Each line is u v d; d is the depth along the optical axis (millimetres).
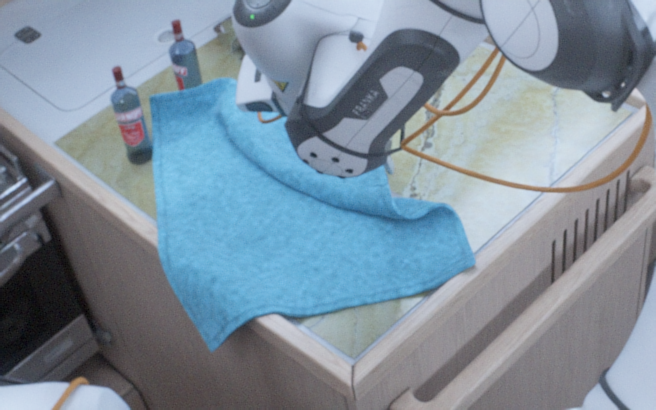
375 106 855
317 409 1214
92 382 1772
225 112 1427
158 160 1392
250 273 1235
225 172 1378
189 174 1376
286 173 1348
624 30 589
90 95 1530
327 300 1206
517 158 1395
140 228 1280
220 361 1353
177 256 1237
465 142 1421
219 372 1384
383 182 1313
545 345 1484
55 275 1559
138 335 1561
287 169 1351
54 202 1480
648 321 717
